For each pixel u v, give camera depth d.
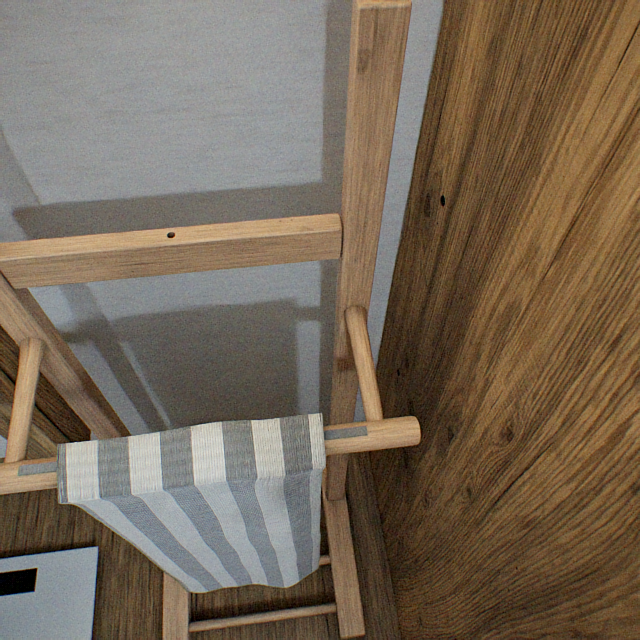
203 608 1.058
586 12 0.279
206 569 0.784
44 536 1.122
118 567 1.094
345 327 0.591
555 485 0.364
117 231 0.658
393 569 1.045
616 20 0.257
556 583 0.376
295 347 0.927
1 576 1.061
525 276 0.376
